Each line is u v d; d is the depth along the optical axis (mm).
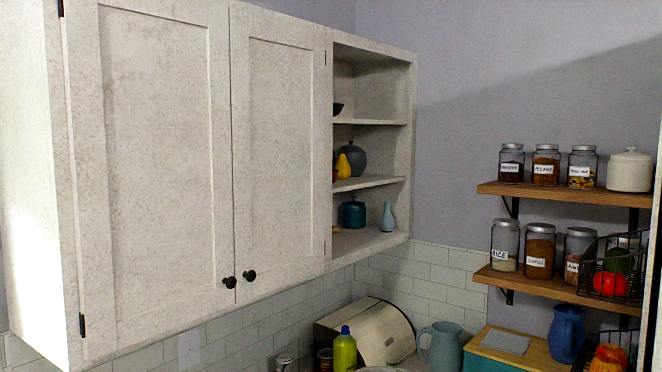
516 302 1664
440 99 1768
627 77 1390
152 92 906
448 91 1745
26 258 912
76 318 837
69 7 765
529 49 1553
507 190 1409
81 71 789
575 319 1378
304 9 1711
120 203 872
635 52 1371
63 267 812
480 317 1746
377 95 1920
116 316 885
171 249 970
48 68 766
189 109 977
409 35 1822
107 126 840
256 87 1124
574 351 1378
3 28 867
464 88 1705
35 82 798
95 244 833
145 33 884
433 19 1754
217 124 1029
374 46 1550
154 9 886
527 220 1612
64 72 782
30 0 777
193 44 971
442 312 1843
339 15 1883
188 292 1014
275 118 1185
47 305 867
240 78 1071
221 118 1037
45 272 857
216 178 1039
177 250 982
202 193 1022
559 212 1545
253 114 1123
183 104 964
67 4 763
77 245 818
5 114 905
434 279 1851
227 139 1055
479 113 1680
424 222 1863
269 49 1148
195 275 1025
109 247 854
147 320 930
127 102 867
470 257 1747
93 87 807
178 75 949
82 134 799
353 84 1986
